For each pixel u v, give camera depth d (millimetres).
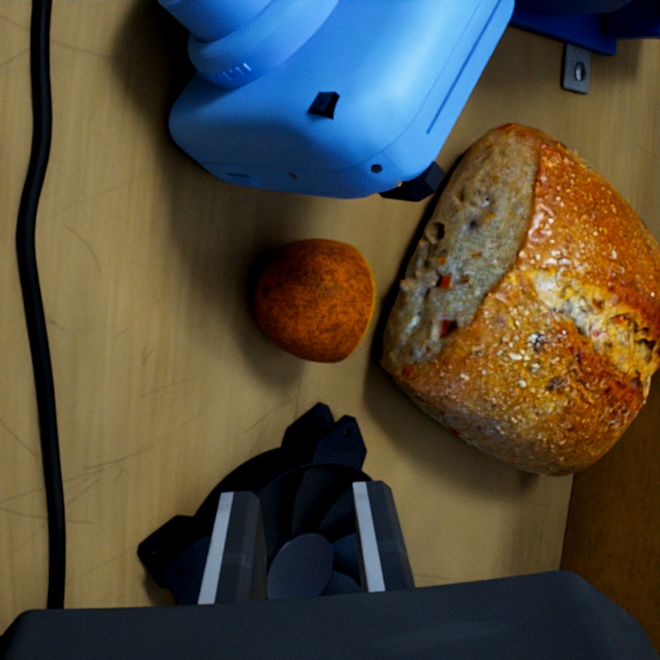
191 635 113
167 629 114
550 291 370
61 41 276
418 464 461
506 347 369
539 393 380
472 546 518
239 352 360
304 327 324
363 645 109
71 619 117
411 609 115
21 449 299
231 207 341
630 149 551
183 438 349
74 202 294
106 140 297
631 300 385
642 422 535
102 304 311
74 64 282
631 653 108
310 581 388
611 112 525
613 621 115
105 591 337
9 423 294
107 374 318
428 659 105
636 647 112
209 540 339
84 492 322
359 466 391
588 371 380
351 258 335
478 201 382
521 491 543
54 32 274
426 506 474
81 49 282
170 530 349
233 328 355
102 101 293
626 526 555
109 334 316
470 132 432
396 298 405
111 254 309
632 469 546
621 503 556
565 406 388
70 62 281
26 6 264
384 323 418
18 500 302
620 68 523
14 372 292
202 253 337
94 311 309
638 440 540
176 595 333
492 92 438
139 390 330
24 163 278
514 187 375
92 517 326
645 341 416
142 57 299
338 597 119
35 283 284
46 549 314
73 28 278
